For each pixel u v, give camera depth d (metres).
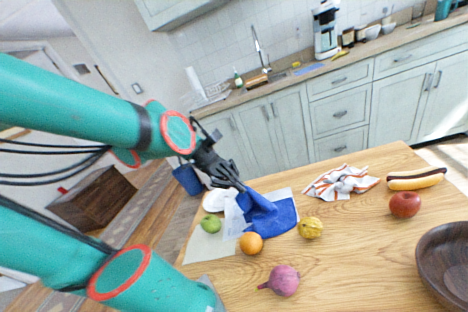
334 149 1.829
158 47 1.733
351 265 0.454
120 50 1.749
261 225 0.618
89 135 0.277
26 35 2.594
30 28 2.470
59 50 3.026
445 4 1.212
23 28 2.404
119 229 2.578
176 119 0.373
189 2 1.330
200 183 2.589
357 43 1.624
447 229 0.378
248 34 1.666
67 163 2.846
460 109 1.574
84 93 0.256
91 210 2.624
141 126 0.320
